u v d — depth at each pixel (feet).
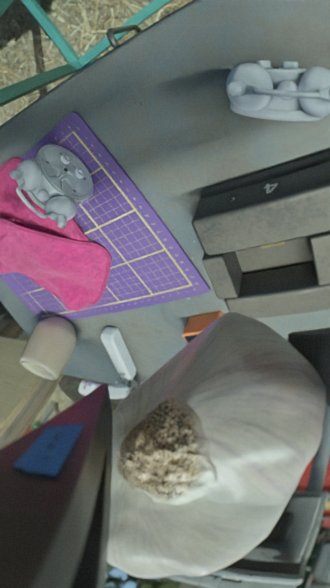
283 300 0.616
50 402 12.463
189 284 0.945
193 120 0.702
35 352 1.300
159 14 3.149
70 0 3.611
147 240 0.953
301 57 0.490
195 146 0.732
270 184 0.583
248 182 0.655
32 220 1.192
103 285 1.167
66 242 1.095
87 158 0.923
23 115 0.985
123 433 0.204
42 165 0.816
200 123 0.696
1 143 1.104
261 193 0.578
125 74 0.738
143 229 0.941
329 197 0.460
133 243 0.991
